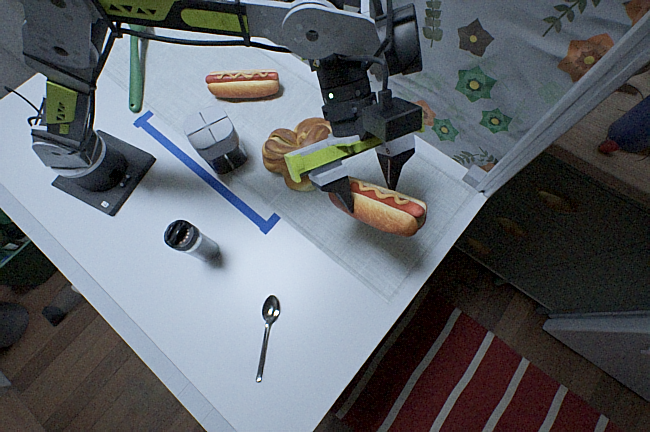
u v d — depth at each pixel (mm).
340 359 522
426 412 1279
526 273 1186
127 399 1334
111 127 679
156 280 572
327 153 382
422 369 1329
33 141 482
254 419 499
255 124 668
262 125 667
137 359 1381
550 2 332
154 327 547
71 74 343
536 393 1290
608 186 678
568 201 768
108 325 1430
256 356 527
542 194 793
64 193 633
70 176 554
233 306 554
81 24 284
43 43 305
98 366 1377
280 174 629
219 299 558
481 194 605
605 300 1005
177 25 283
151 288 568
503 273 1300
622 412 1267
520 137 483
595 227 791
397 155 411
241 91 657
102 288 574
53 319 1393
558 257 981
